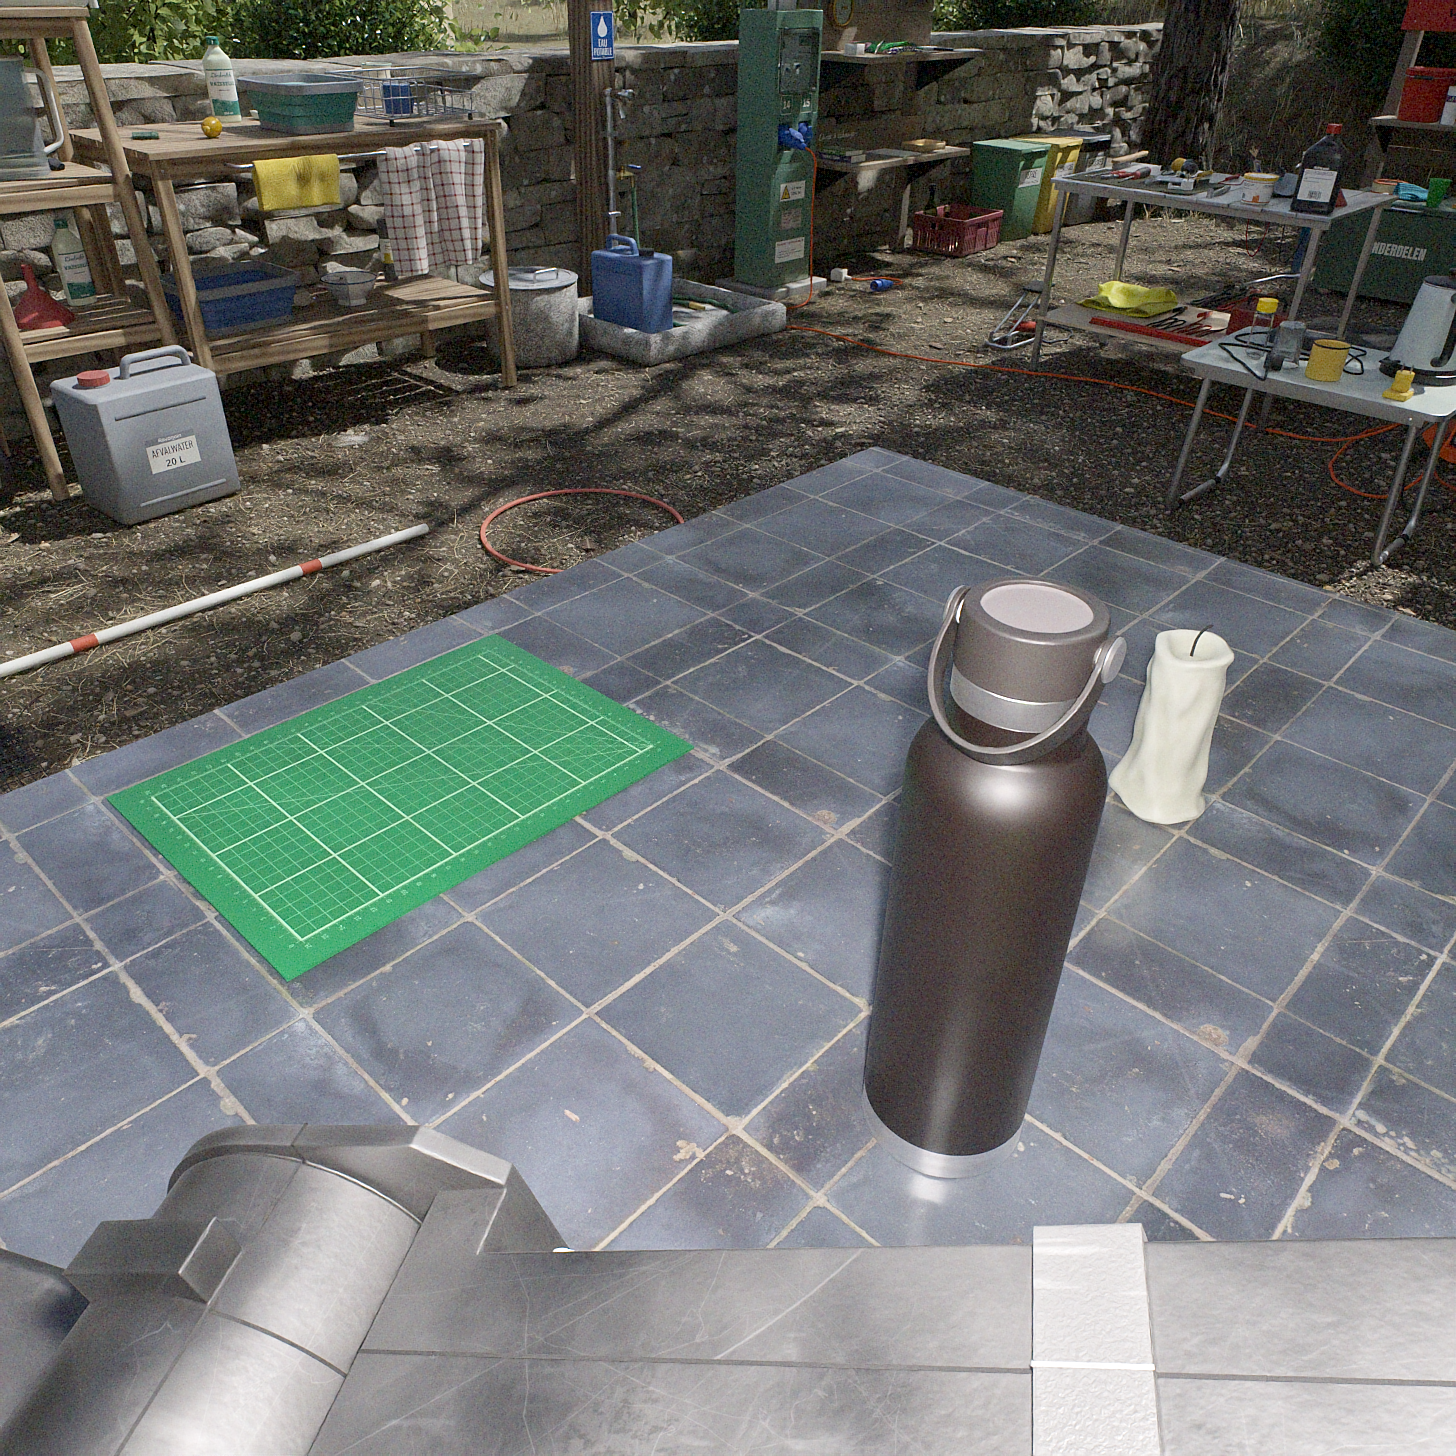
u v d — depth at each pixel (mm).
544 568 2757
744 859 685
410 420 3649
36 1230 479
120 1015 576
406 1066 553
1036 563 1032
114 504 2902
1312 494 3277
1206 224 6685
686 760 769
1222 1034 580
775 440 3567
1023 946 429
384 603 2624
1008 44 6144
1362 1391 114
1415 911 659
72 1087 540
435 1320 163
